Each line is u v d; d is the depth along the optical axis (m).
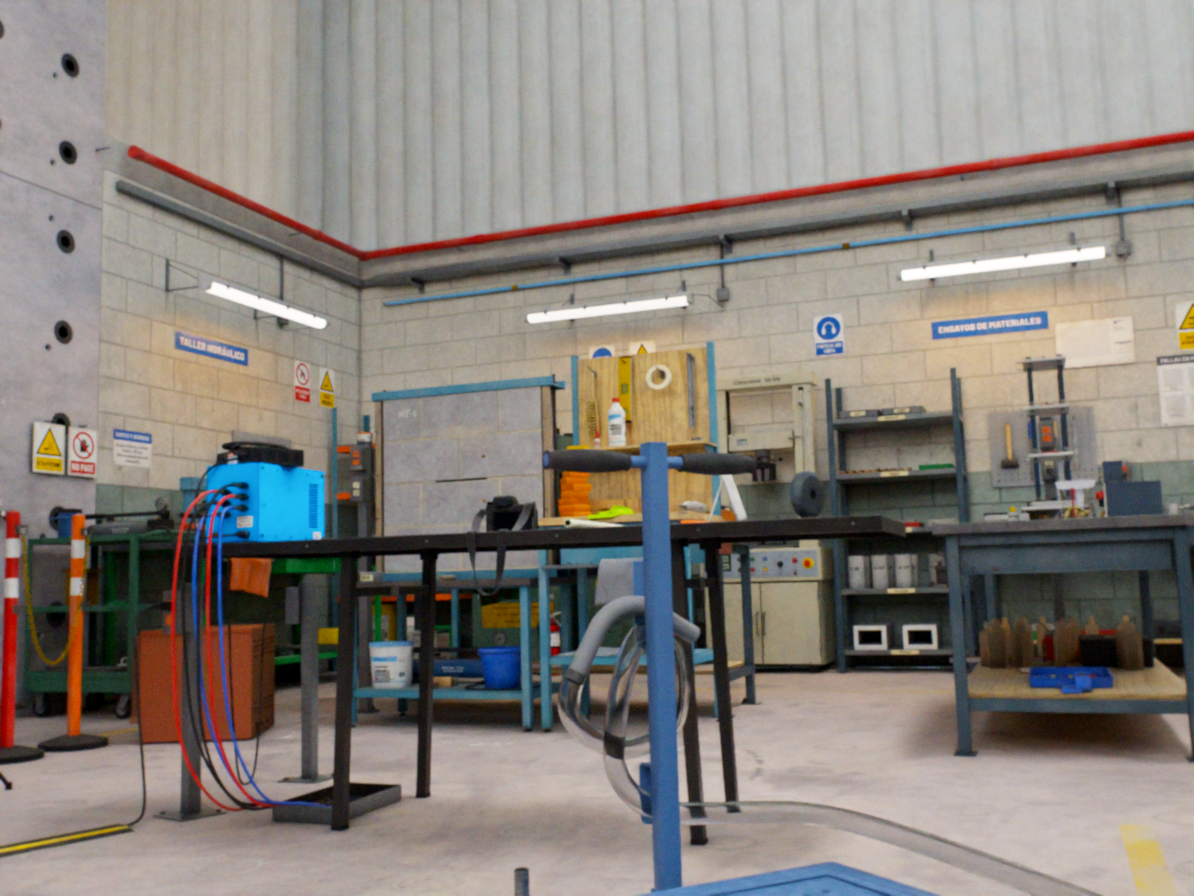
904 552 7.319
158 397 6.844
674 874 1.622
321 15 9.504
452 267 8.495
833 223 7.588
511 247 8.548
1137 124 7.123
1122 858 2.411
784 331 7.740
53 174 6.212
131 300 6.691
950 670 6.947
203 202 7.340
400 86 9.154
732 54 8.130
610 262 8.248
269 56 9.656
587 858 2.539
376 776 3.698
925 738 4.193
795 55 7.962
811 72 7.926
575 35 8.633
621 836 2.745
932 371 7.365
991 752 3.831
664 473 1.690
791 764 3.707
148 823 3.053
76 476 6.220
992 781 3.317
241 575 6.279
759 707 5.306
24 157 6.038
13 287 5.916
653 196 8.242
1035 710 3.732
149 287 6.836
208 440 7.232
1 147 5.905
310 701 3.679
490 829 2.863
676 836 1.630
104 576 6.357
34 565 5.922
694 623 7.301
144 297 6.791
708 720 4.885
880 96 7.719
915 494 7.329
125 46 10.219
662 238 7.918
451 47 8.978
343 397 8.683
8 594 4.339
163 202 6.924
